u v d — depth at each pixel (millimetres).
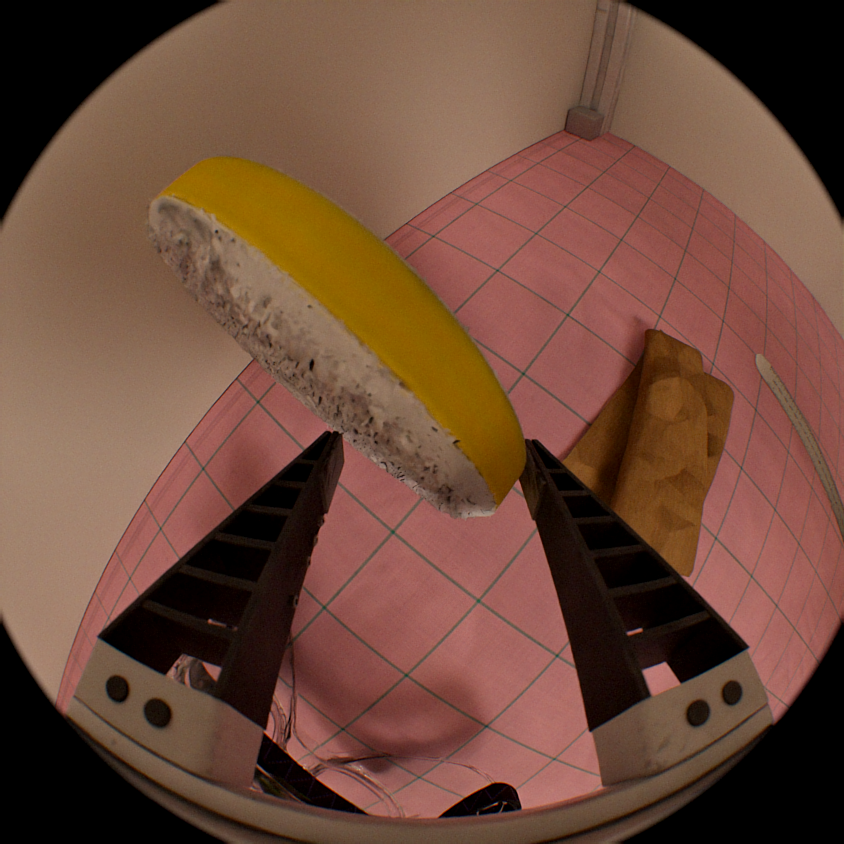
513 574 155
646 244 220
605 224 228
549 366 188
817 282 188
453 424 53
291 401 191
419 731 128
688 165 251
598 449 170
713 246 223
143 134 59
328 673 142
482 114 189
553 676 135
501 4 92
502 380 187
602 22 129
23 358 64
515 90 186
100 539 147
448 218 232
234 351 183
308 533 68
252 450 183
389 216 212
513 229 226
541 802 100
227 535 54
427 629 149
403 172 188
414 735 128
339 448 93
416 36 98
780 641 108
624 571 56
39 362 73
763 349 186
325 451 85
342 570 160
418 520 167
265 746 84
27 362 66
